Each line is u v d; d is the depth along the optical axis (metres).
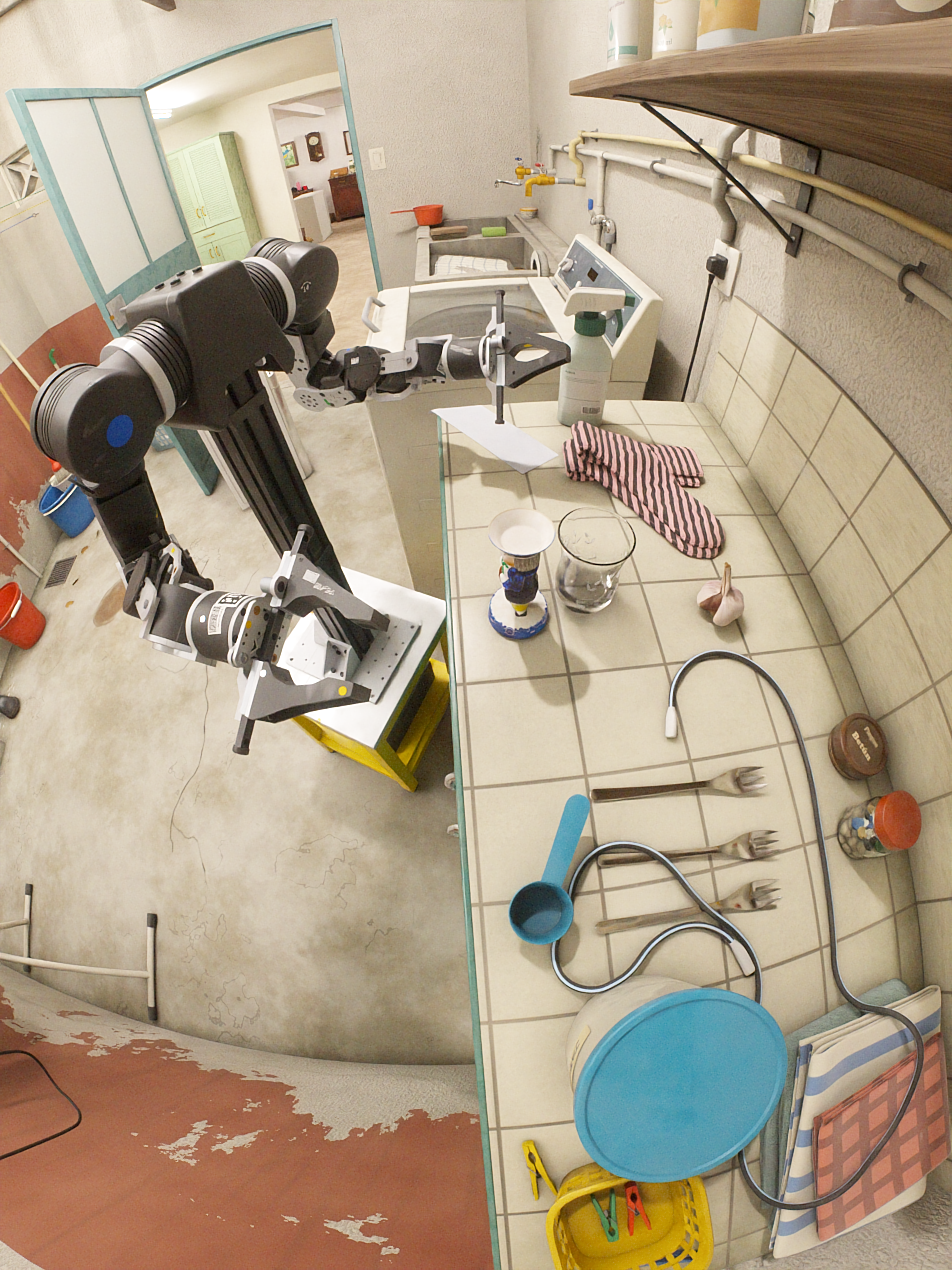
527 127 1.252
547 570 0.546
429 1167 0.444
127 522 0.388
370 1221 0.294
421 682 1.199
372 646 0.973
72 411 0.257
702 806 0.400
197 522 1.932
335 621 0.820
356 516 1.843
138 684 1.523
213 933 1.095
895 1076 0.170
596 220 0.874
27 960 0.725
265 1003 0.997
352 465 2.017
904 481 0.328
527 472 0.634
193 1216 0.224
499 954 0.352
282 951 1.074
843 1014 0.258
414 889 1.156
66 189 0.673
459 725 0.459
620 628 0.501
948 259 0.172
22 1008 0.678
